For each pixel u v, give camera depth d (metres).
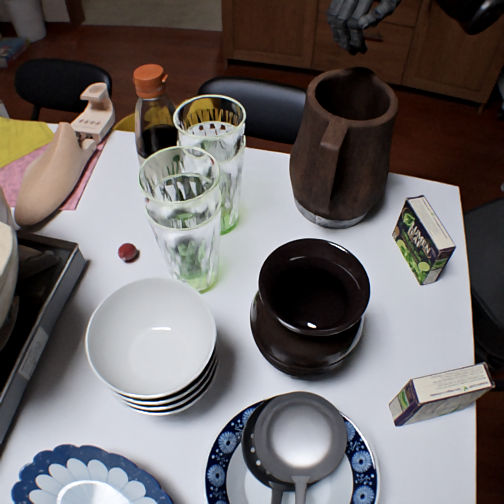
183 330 0.411
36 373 0.448
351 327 0.381
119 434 0.413
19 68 0.905
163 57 2.197
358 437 0.356
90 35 2.395
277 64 2.014
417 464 0.398
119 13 2.588
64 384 0.442
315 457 0.357
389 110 0.456
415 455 0.404
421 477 0.390
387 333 0.488
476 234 1.170
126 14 2.573
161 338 0.409
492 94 2.094
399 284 0.528
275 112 0.827
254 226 0.579
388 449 0.408
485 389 0.373
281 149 1.739
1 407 0.383
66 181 0.588
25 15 2.227
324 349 0.371
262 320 0.388
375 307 0.508
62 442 0.404
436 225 0.492
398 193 0.623
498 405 1.115
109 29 2.437
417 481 0.388
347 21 0.434
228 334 0.485
